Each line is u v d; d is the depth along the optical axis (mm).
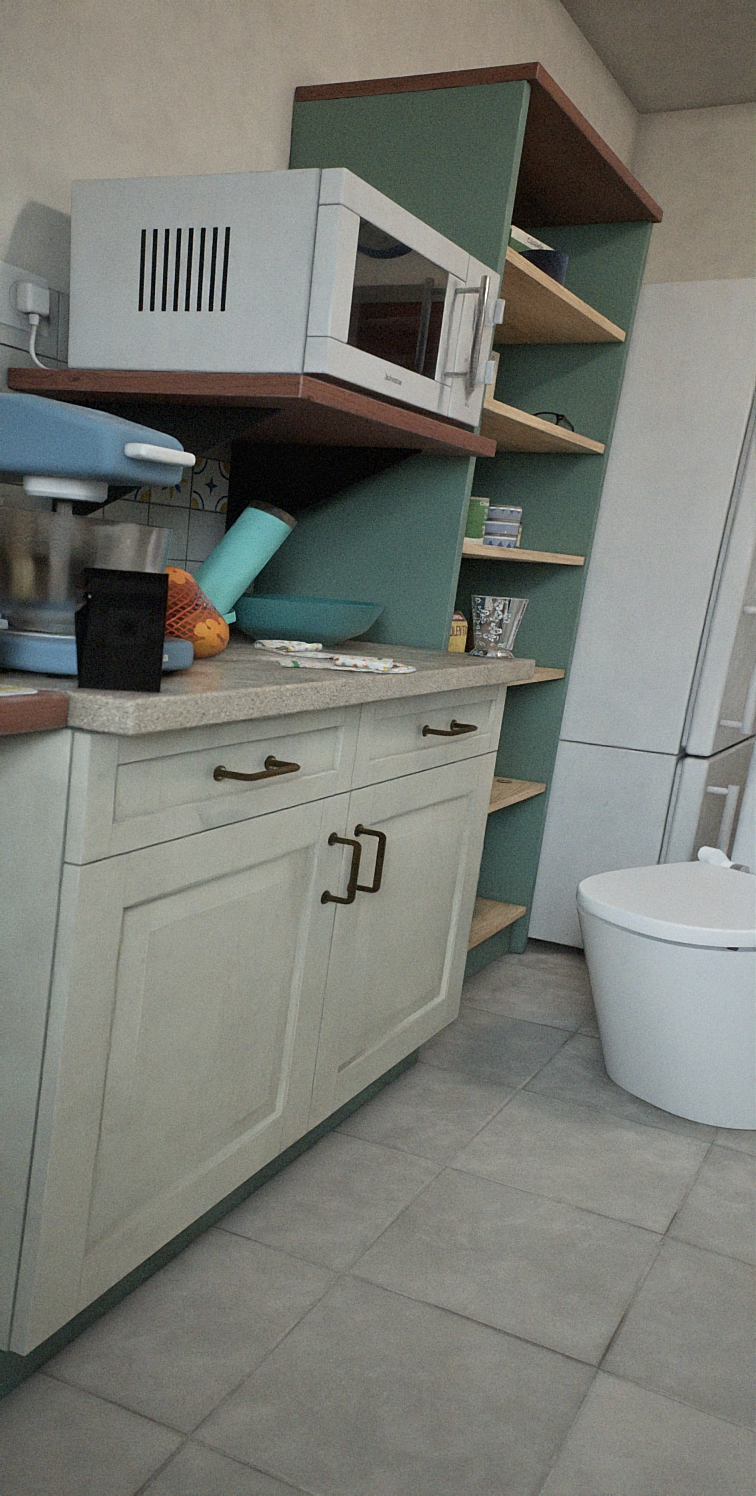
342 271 1406
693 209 3243
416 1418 1287
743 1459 1280
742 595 2473
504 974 2603
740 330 2403
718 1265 1597
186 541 1916
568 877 2717
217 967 1328
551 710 2631
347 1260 1533
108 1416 1261
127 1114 1239
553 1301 1490
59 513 1214
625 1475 1243
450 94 1853
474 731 1877
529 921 2750
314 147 1953
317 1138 1812
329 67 2025
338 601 1963
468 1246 1584
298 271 1411
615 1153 1857
